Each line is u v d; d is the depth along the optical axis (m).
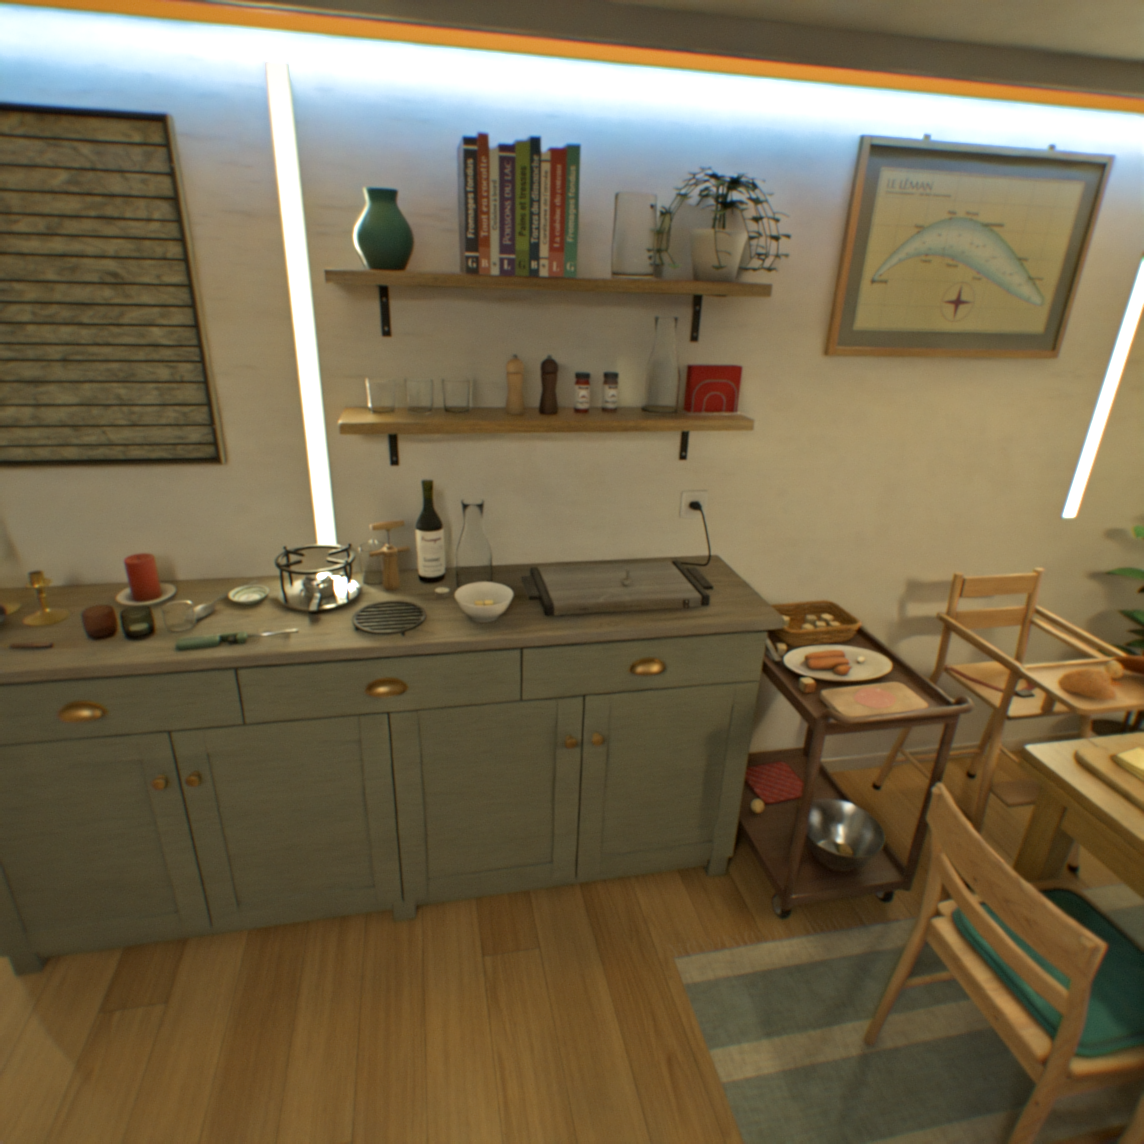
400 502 2.054
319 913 2.038
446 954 2.010
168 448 1.845
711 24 1.528
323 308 1.821
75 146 1.572
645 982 1.952
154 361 1.779
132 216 1.641
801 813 1.941
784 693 1.997
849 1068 1.755
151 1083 1.672
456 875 2.059
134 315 1.716
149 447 1.835
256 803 1.838
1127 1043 1.355
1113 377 2.377
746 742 2.086
